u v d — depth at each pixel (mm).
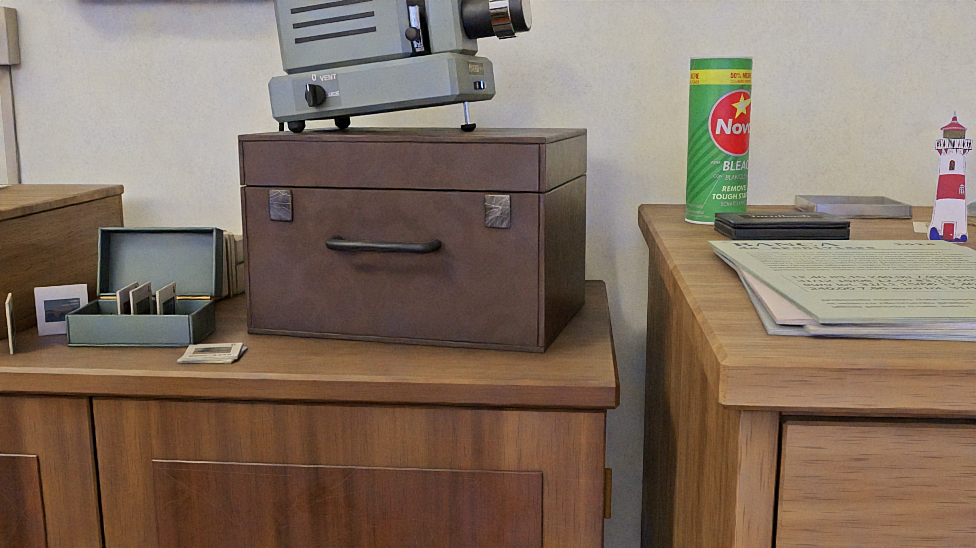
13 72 1290
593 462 835
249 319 978
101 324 925
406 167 905
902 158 1211
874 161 1214
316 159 927
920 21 1179
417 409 840
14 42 1269
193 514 874
